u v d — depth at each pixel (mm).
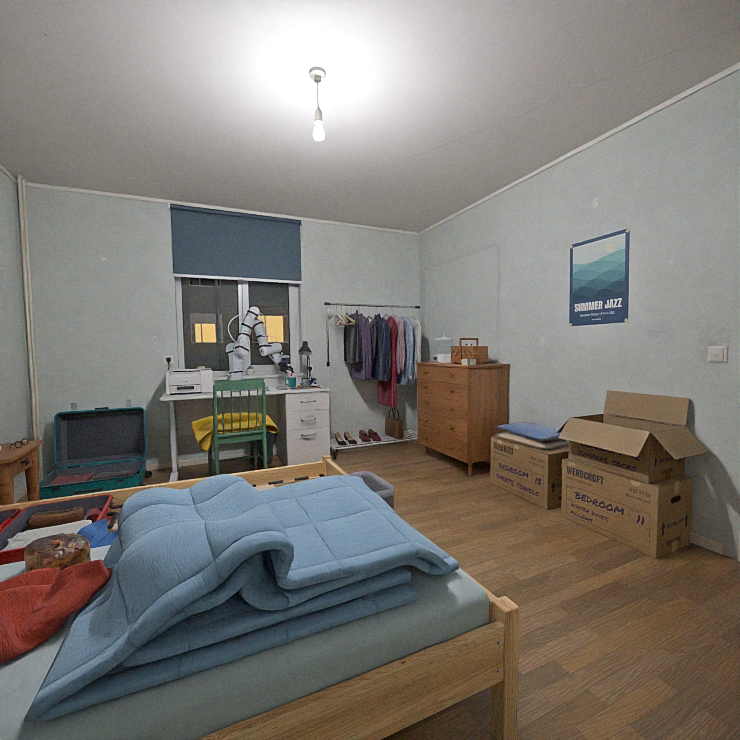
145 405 3473
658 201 2199
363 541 1029
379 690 864
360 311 4305
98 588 944
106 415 3330
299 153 2665
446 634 971
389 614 946
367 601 947
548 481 2534
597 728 1086
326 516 1186
